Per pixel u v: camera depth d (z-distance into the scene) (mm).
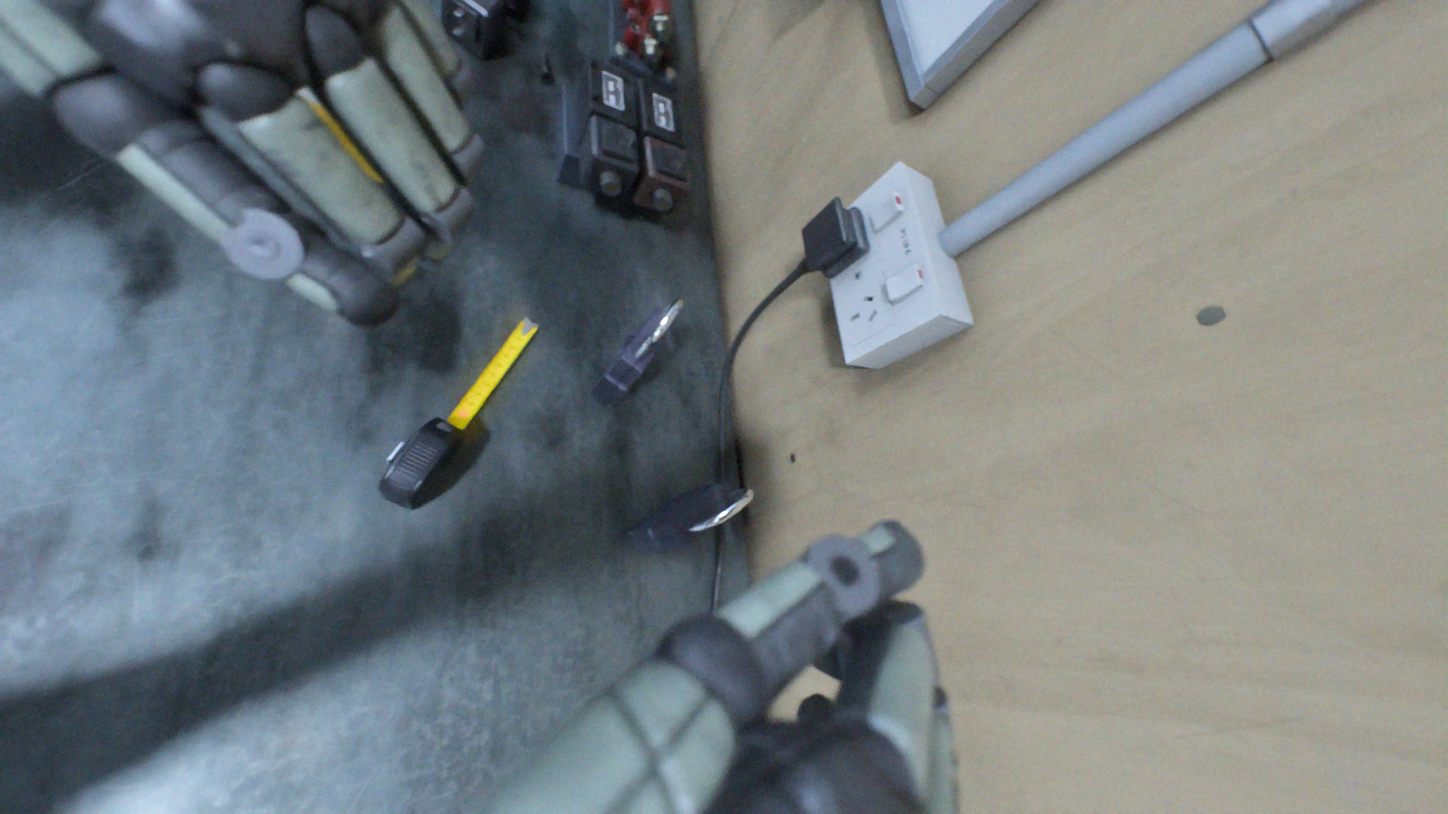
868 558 100
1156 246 213
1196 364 199
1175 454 202
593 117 405
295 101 108
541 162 463
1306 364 173
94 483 248
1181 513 199
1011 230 270
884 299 304
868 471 347
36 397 247
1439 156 153
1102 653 218
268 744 252
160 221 296
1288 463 175
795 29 475
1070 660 229
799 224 443
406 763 278
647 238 505
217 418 282
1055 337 246
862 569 98
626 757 58
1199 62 195
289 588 275
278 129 107
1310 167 176
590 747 60
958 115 306
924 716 83
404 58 129
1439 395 149
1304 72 179
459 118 150
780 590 89
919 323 279
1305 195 176
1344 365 166
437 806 279
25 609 225
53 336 257
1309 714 166
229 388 289
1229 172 195
